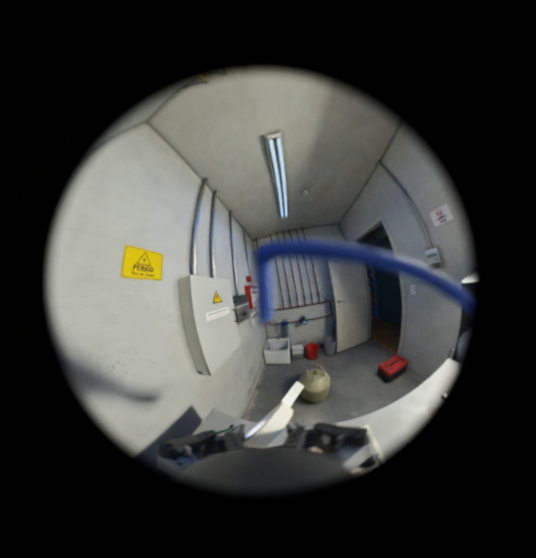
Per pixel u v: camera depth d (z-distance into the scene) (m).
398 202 0.340
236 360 0.826
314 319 1.742
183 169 0.420
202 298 0.495
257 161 0.594
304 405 0.600
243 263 1.525
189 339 0.428
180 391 0.263
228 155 0.487
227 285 0.769
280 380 1.087
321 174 0.703
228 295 0.757
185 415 0.196
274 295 2.078
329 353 1.326
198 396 0.332
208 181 0.707
